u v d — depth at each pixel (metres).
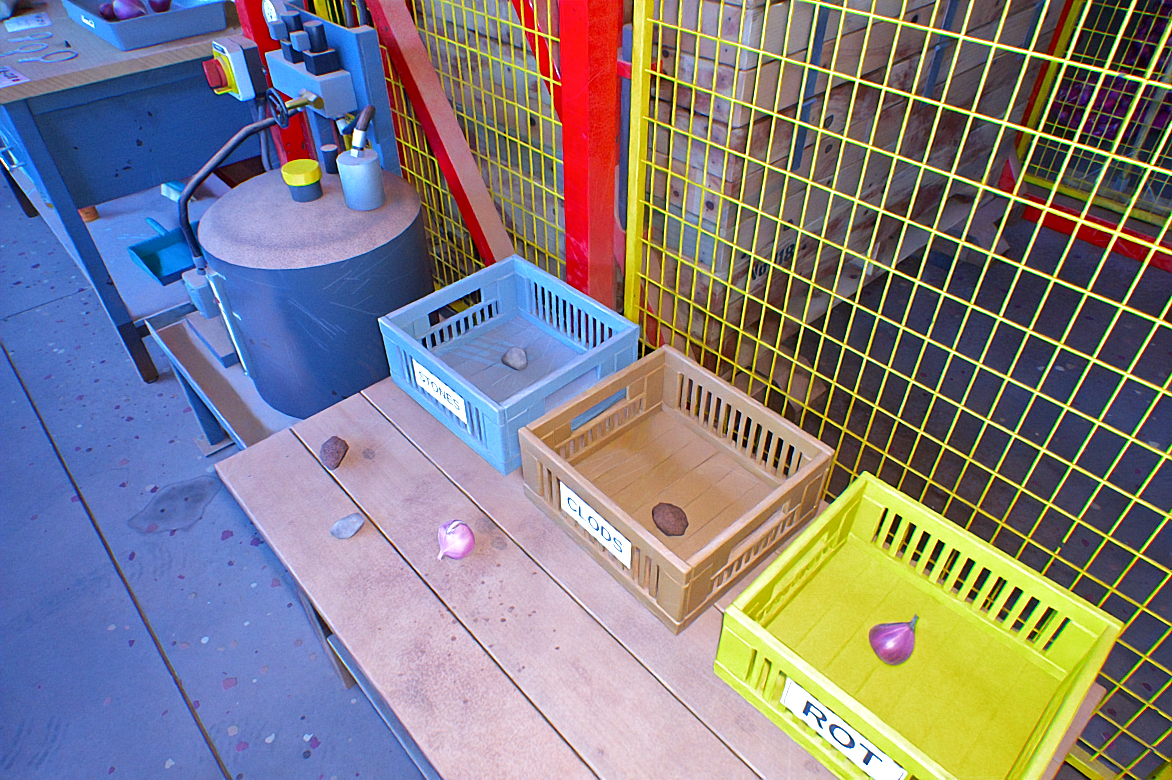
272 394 1.474
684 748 0.815
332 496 1.088
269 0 1.543
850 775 0.760
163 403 2.167
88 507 1.878
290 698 1.501
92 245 1.942
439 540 0.987
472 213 1.736
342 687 1.518
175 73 1.885
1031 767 0.662
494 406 1.023
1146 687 1.506
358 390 1.444
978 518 1.834
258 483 1.108
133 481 1.940
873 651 0.881
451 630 0.925
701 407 1.123
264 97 1.813
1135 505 1.861
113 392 2.205
